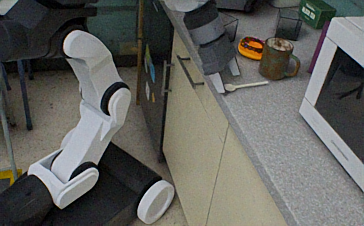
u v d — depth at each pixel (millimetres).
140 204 1658
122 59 2752
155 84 1915
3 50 1066
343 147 827
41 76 2587
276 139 905
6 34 1040
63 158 1545
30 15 1082
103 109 1462
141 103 2329
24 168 1939
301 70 1178
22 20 1081
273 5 1570
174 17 1386
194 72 1349
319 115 897
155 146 2045
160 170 2032
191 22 934
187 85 1441
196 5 911
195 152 1418
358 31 781
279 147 883
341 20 817
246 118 956
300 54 1262
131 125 2292
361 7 1364
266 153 862
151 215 1731
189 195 1544
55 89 2489
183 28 1317
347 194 791
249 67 1157
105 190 1669
